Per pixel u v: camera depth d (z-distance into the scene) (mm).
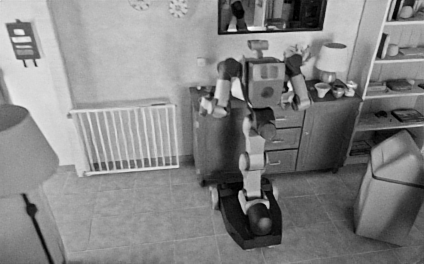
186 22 2751
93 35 2690
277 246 2578
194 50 2886
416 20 2746
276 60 2043
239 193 2630
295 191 3115
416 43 3166
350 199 3030
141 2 2593
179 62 2922
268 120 2124
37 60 2725
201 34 2822
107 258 2471
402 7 2772
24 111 1319
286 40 2969
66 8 2555
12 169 1184
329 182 3228
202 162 2961
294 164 3145
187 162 3483
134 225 2745
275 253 2523
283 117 2850
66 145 3181
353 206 2923
